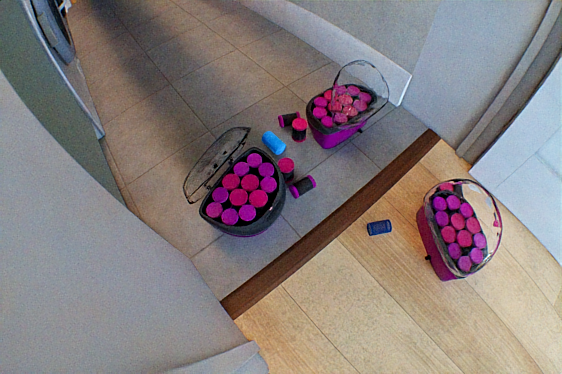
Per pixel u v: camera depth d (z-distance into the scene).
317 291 0.669
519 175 0.666
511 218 0.756
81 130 0.615
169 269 0.421
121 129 0.922
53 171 0.203
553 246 0.658
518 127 0.592
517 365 0.525
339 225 0.750
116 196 0.618
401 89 0.906
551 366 0.490
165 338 0.218
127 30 1.279
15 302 0.076
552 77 0.435
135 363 0.143
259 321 0.632
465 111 0.760
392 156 0.866
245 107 0.962
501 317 0.607
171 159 0.857
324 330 0.622
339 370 0.573
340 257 0.712
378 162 0.855
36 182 0.160
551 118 0.493
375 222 0.727
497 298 0.636
